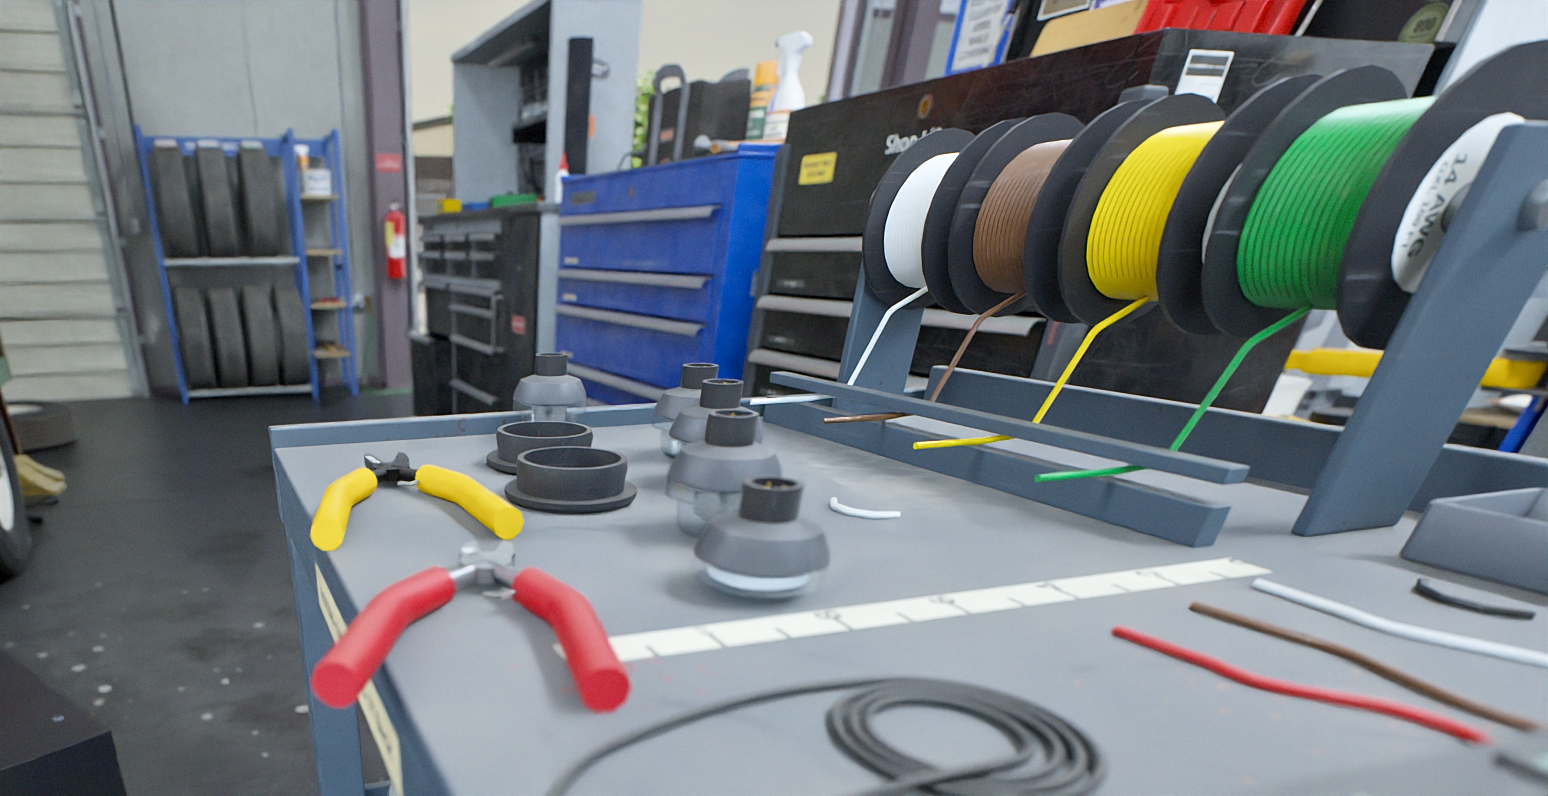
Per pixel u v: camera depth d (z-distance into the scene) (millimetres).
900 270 582
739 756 228
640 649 287
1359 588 331
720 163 1902
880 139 1448
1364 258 344
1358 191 346
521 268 3042
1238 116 381
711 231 1972
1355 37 1233
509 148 4118
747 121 2380
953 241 513
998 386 629
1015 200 485
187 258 5801
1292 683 262
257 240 5775
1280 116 364
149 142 5722
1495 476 394
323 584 417
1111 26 1519
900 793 212
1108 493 407
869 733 232
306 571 499
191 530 3466
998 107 1239
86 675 2302
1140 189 423
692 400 508
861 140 1488
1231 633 295
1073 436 419
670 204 2115
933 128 1347
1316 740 232
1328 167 355
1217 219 381
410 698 258
